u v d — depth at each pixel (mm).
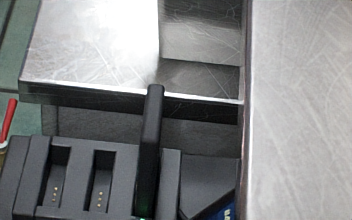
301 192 567
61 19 1102
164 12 999
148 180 851
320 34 673
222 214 712
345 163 587
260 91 626
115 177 924
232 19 998
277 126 605
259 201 559
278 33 670
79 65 1049
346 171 582
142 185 858
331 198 566
